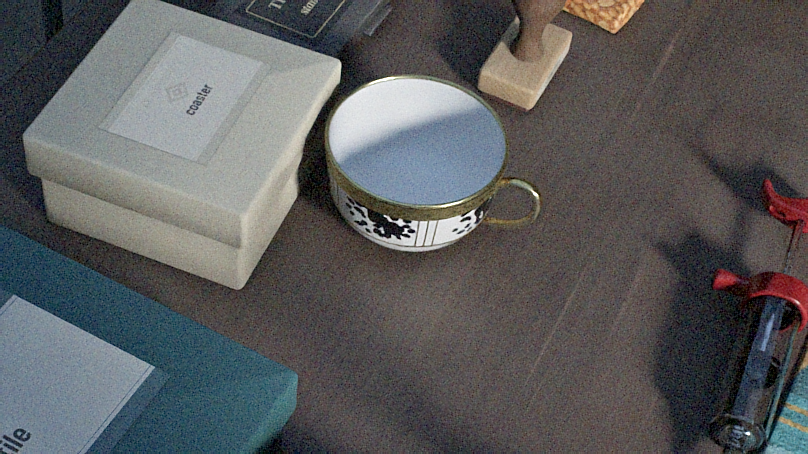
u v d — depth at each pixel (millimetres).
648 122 822
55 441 590
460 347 707
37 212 739
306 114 712
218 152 690
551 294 734
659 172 797
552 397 692
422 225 700
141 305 639
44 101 791
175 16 750
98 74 717
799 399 702
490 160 746
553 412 686
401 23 859
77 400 603
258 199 676
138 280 716
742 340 696
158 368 618
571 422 684
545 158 796
